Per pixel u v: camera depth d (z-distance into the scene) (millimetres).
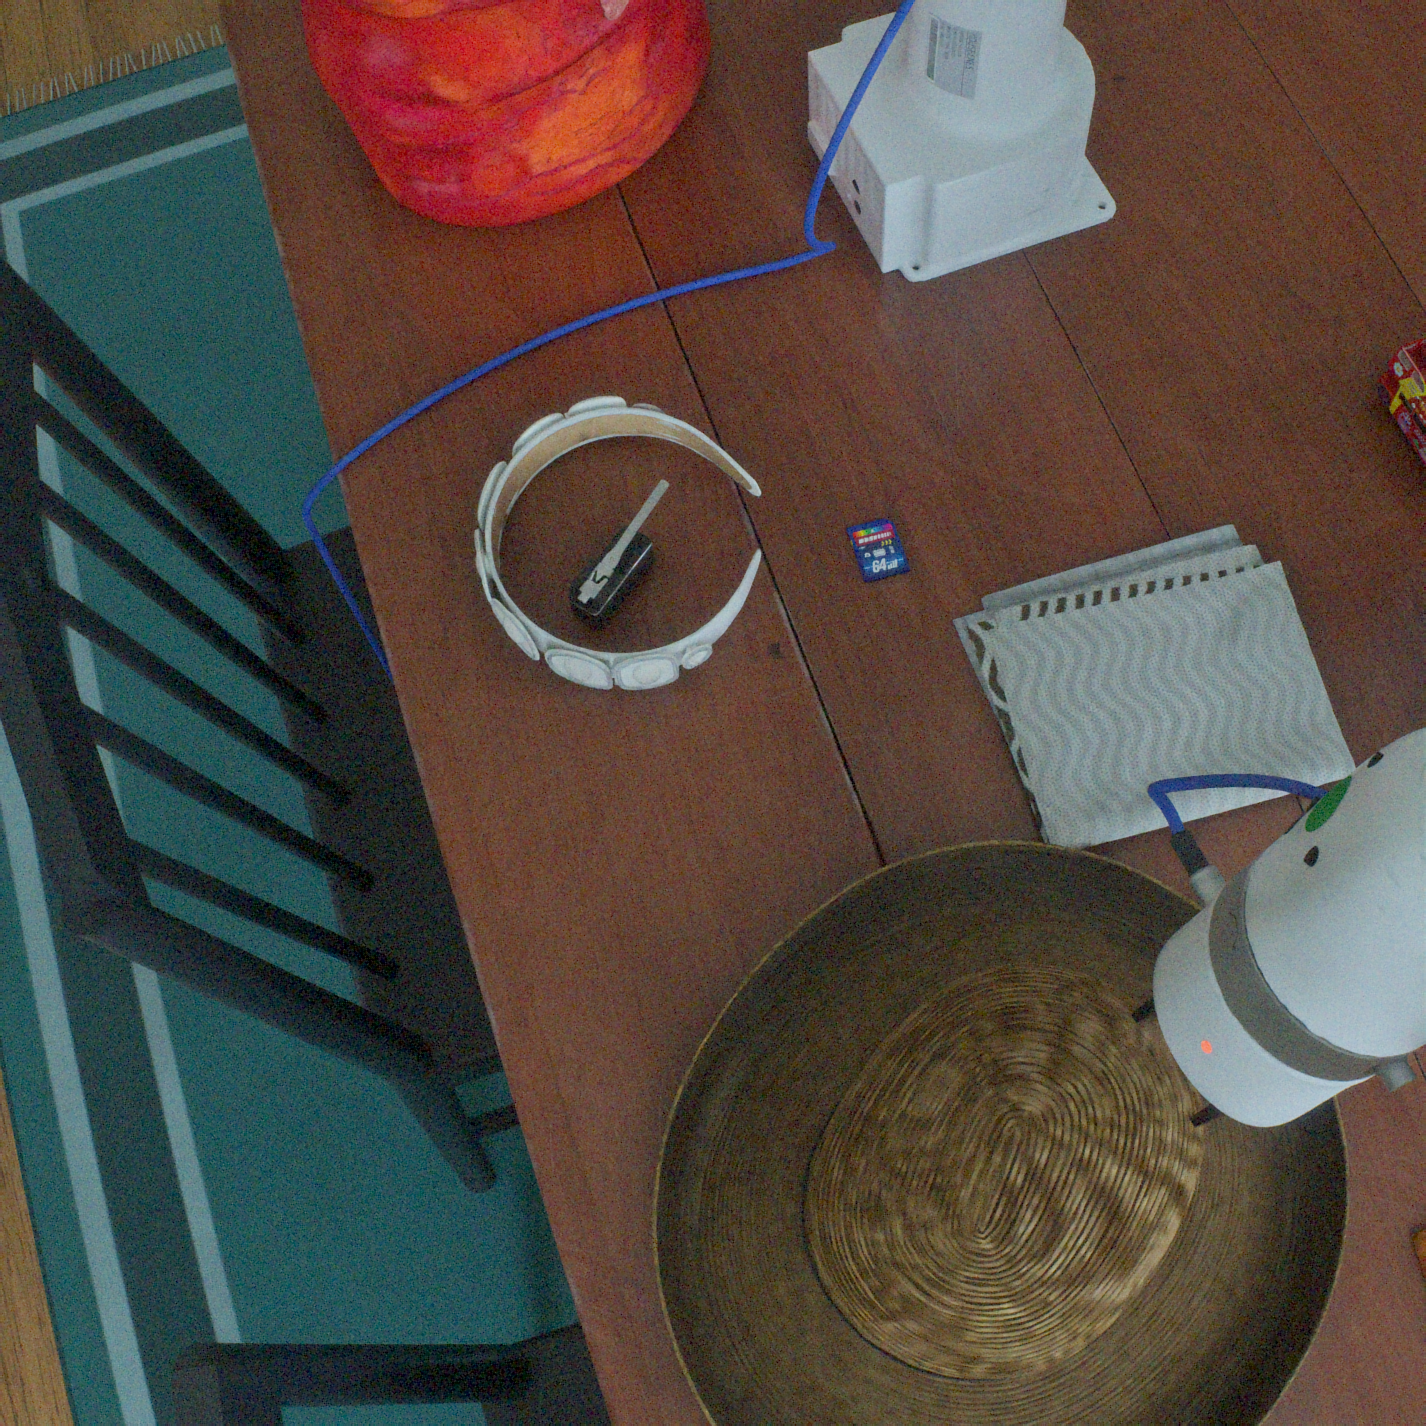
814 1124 739
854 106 754
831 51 926
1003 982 684
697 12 994
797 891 819
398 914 1128
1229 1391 713
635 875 827
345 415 939
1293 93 994
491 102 880
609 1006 802
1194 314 934
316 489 923
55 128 2020
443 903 1129
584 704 863
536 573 893
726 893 820
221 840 1643
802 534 894
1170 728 831
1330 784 824
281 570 1217
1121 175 975
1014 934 789
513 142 921
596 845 834
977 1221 630
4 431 828
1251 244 951
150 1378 1447
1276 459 896
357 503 916
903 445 911
